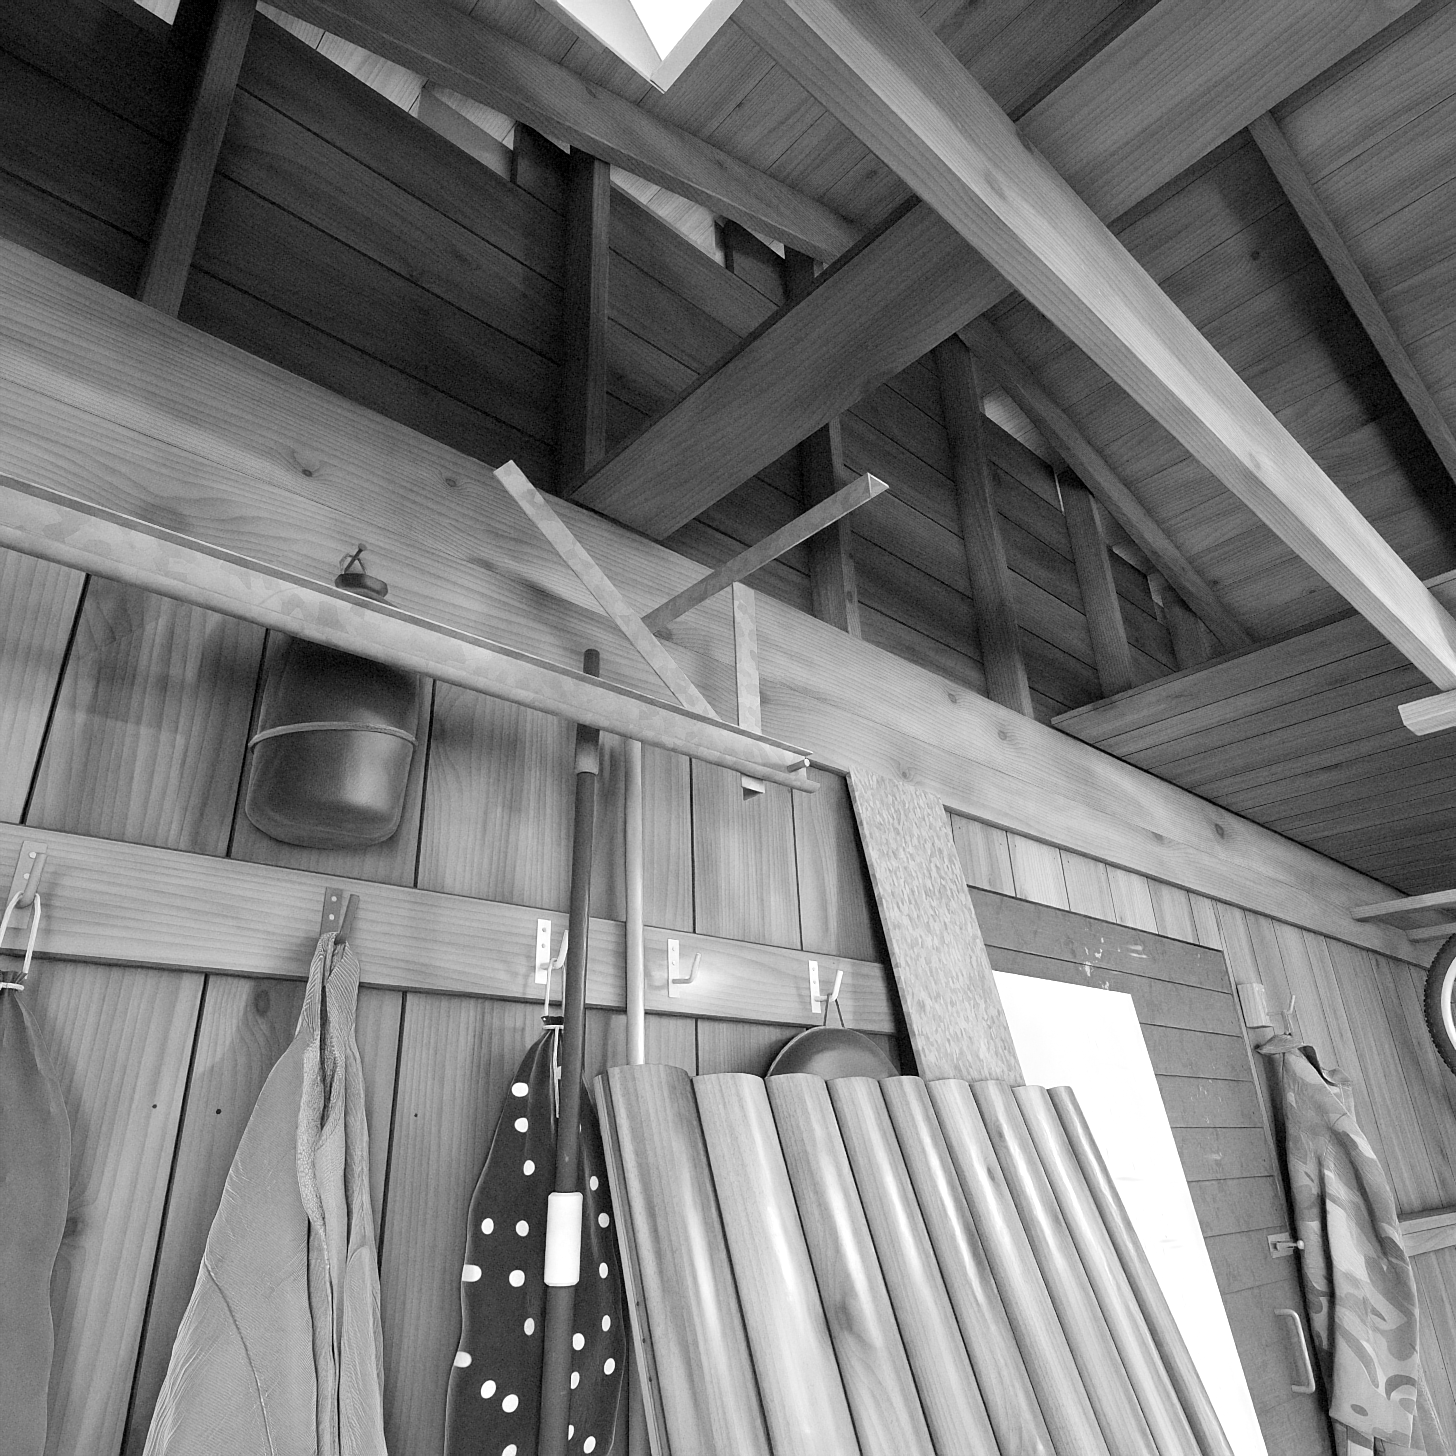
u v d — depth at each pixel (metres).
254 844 1.015
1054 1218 1.361
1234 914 2.703
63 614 0.963
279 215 1.418
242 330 1.316
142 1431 0.805
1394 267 2.491
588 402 1.604
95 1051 0.866
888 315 1.187
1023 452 3.021
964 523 2.564
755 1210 1.039
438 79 1.584
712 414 1.331
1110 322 0.969
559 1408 0.911
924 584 2.339
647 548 1.574
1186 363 1.124
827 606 1.963
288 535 1.131
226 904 0.959
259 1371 0.780
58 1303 0.795
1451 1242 2.958
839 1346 1.021
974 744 2.064
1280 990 2.747
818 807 1.646
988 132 0.901
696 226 2.286
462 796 1.197
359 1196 0.869
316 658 0.978
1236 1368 1.794
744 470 1.440
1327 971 3.054
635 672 1.434
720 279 2.166
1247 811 2.957
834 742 1.702
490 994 1.116
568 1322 0.939
